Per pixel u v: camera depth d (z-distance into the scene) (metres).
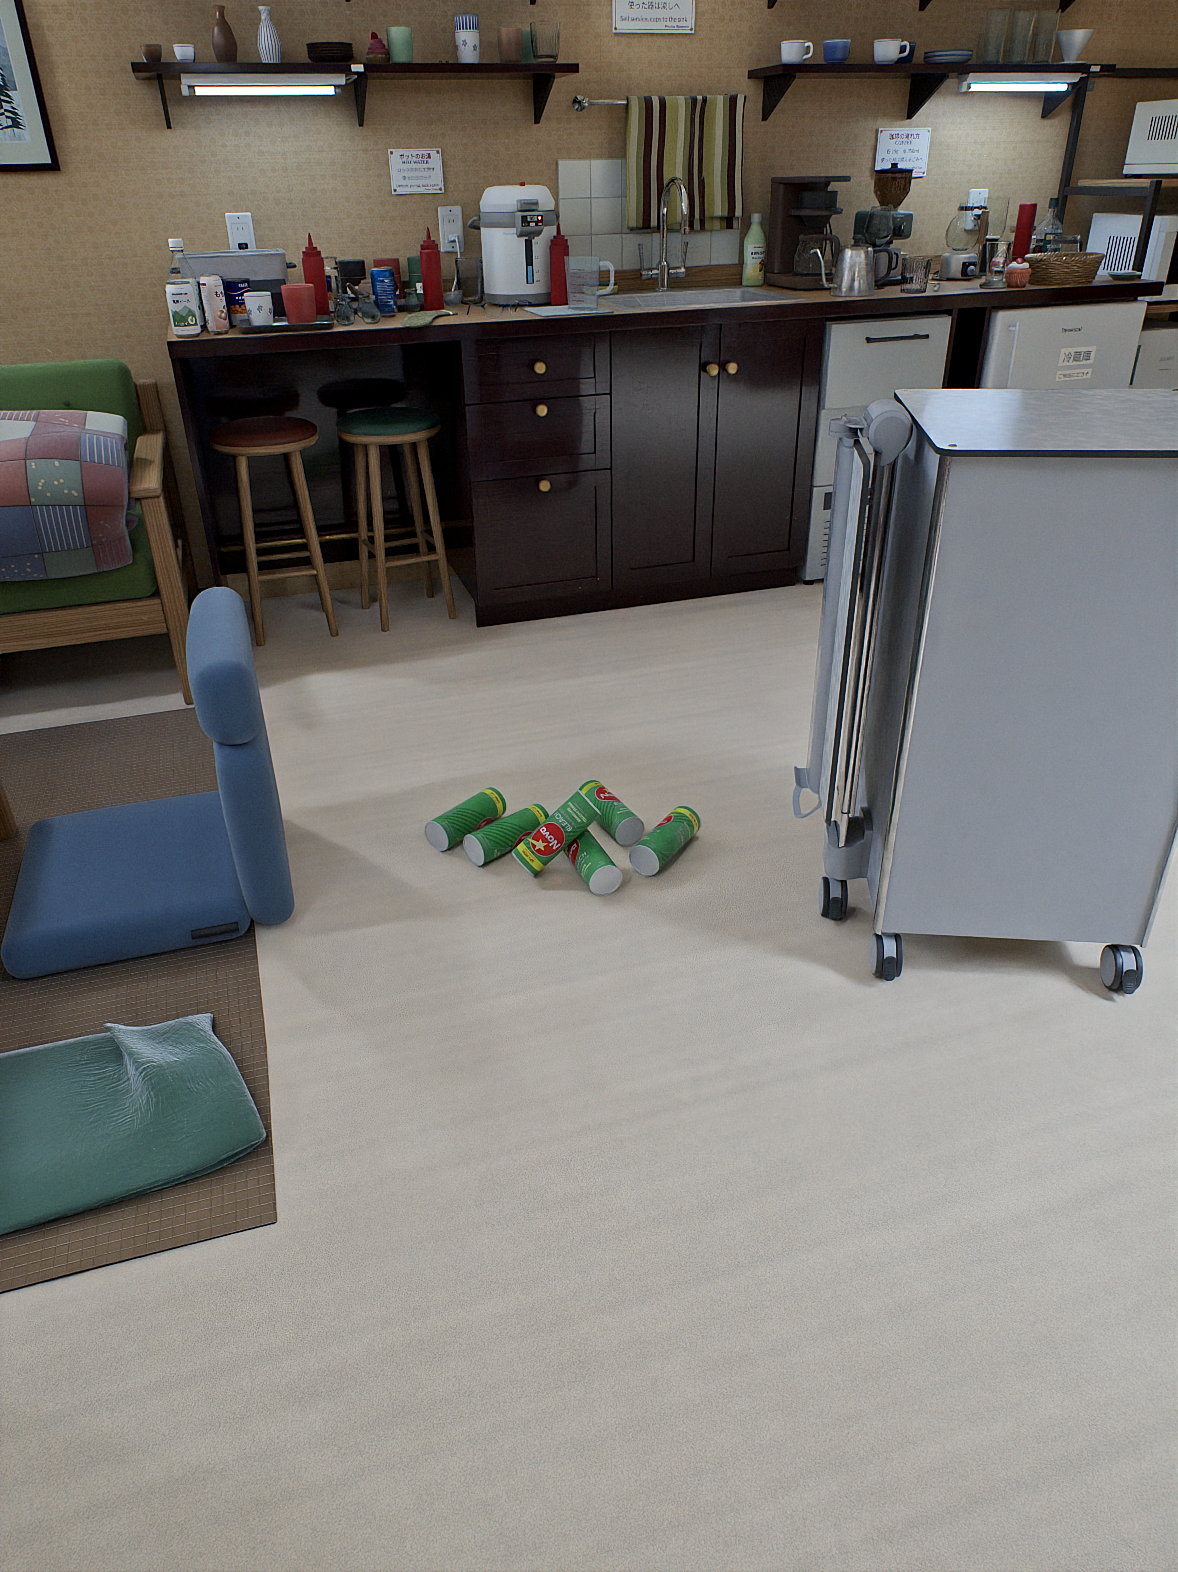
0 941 1.955
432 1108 1.589
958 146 3.516
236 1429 1.188
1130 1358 1.237
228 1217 1.426
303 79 2.721
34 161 2.798
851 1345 1.257
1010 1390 1.207
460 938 1.940
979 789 1.635
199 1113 1.513
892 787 1.667
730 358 3.052
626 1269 1.350
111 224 2.924
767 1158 1.496
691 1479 1.133
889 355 3.174
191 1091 1.540
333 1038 1.722
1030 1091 1.594
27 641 2.634
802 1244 1.376
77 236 2.914
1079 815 1.638
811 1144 1.516
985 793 1.637
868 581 1.651
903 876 1.727
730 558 3.353
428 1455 1.159
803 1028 1.720
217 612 1.910
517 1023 1.744
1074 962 1.847
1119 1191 1.436
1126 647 1.500
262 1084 1.633
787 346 3.094
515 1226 1.409
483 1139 1.536
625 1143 1.525
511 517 3.086
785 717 2.688
